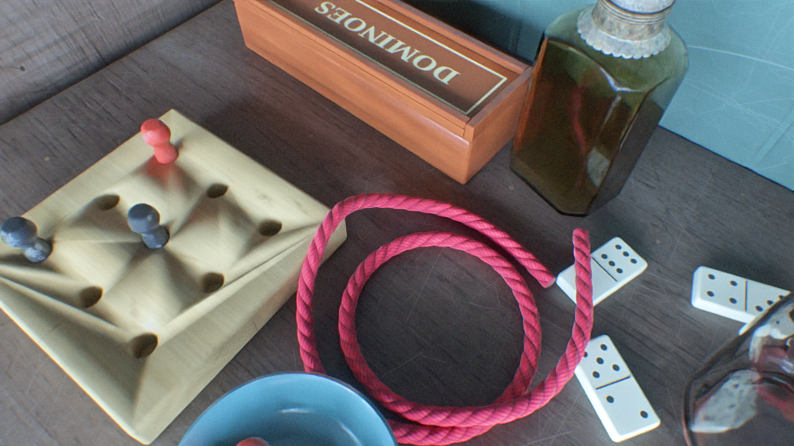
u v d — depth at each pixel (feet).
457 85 1.114
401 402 0.868
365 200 1.046
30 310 0.921
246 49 1.419
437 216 1.112
